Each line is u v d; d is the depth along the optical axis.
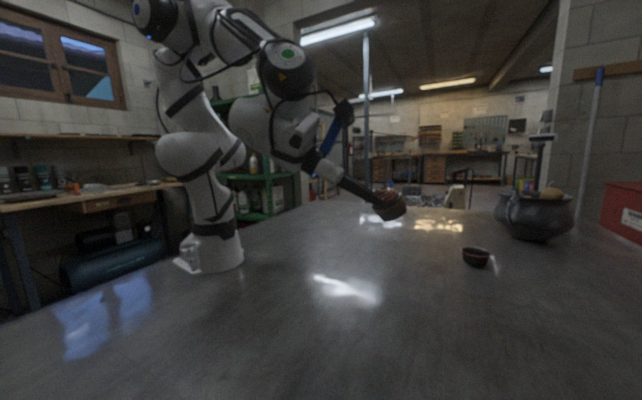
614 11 1.266
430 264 0.672
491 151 6.338
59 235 1.961
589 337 0.399
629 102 1.299
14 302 1.720
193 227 0.679
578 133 1.409
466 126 6.775
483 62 4.781
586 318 0.442
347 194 6.047
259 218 2.140
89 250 1.840
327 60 4.327
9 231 1.379
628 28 1.255
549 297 0.507
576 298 0.500
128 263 1.999
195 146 0.594
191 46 0.574
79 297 0.588
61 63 1.967
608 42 1.295
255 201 2.436
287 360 0.380
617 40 1.279
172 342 0.427
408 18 3.045
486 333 0.417
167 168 0.583
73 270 1.736
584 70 1.341
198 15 0.537
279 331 0.443
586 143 1.363
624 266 0.617
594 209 1.437
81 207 1.675
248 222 2.432
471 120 6.712
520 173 6.458
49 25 1.898
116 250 1.974
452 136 6.906
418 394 0.319
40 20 1.864
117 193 1.801
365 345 0.403
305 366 0.368
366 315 0.475
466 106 6.730
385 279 0.604
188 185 0.630
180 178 0.608
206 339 0.431
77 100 2.072
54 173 1.843
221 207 0.671
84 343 0.434
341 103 0.416
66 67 1.972
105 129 2.198
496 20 3.186
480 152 6.239
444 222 1.040
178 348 0.413
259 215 2.237
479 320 0.449
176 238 2.847
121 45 2.277
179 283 0.627
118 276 1.972
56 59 1.941
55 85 1.951
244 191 2.296
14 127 1.729
